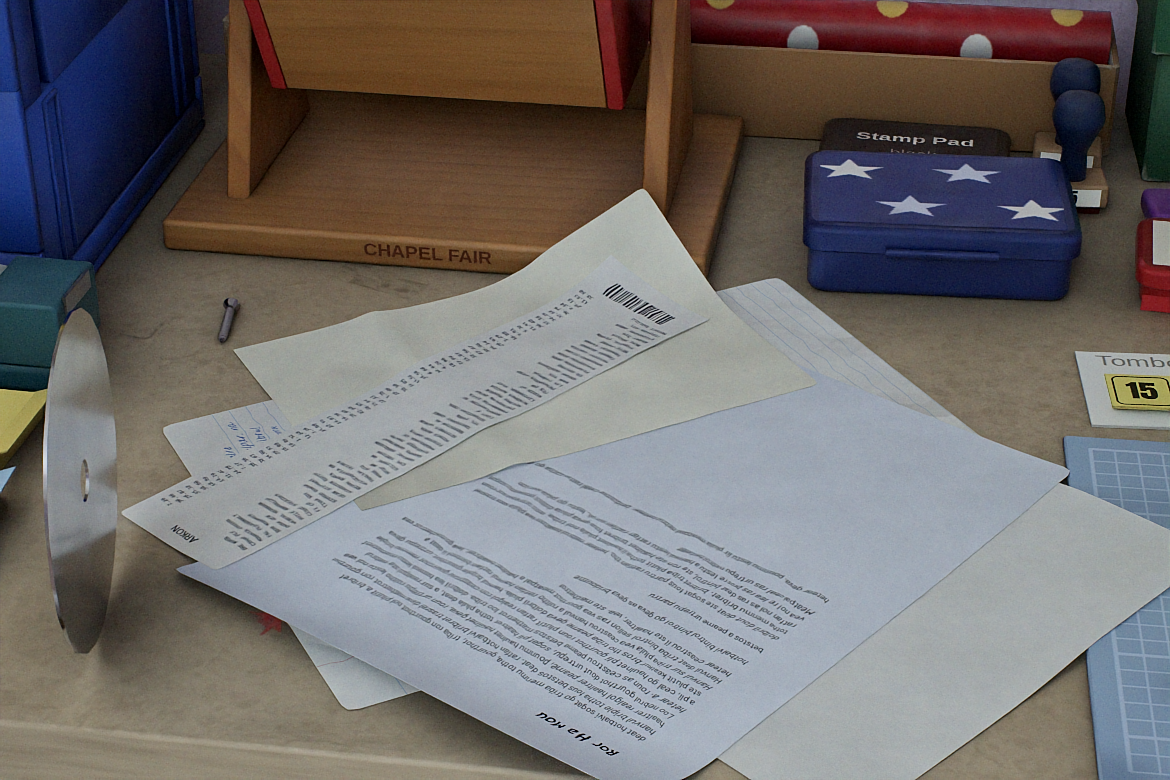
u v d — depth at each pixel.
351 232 1.031
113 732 0.740
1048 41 1.138
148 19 1.077
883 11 1.151
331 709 0.750
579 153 1.107
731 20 1.159
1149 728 0.734
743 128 1.150
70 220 0.992
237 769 0.739
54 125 0.966
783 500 0.857
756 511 0.851
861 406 0.919
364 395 0.929
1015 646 0.777
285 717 0.746
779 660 0.770
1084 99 1.055
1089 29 1.136
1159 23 1.067
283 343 0.970
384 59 1.017
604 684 0.759
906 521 0.845
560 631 0.784
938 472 0.875
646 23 1.078
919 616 0.794
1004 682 0.760
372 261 1.034
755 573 0.815
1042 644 0.776
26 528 0.846
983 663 0.769
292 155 1.106
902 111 1.143
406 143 1.119
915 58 1.128
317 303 1.004
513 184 1.076
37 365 0.919
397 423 0.908
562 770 0.722
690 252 1.011
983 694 0.754
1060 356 0.959
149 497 0.864
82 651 0.754
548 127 1.136
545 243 1.020
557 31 0.981
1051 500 0.855
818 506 0.854
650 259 1.009
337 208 1.053
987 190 1.023
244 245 1.041
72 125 0.987
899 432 0.901
